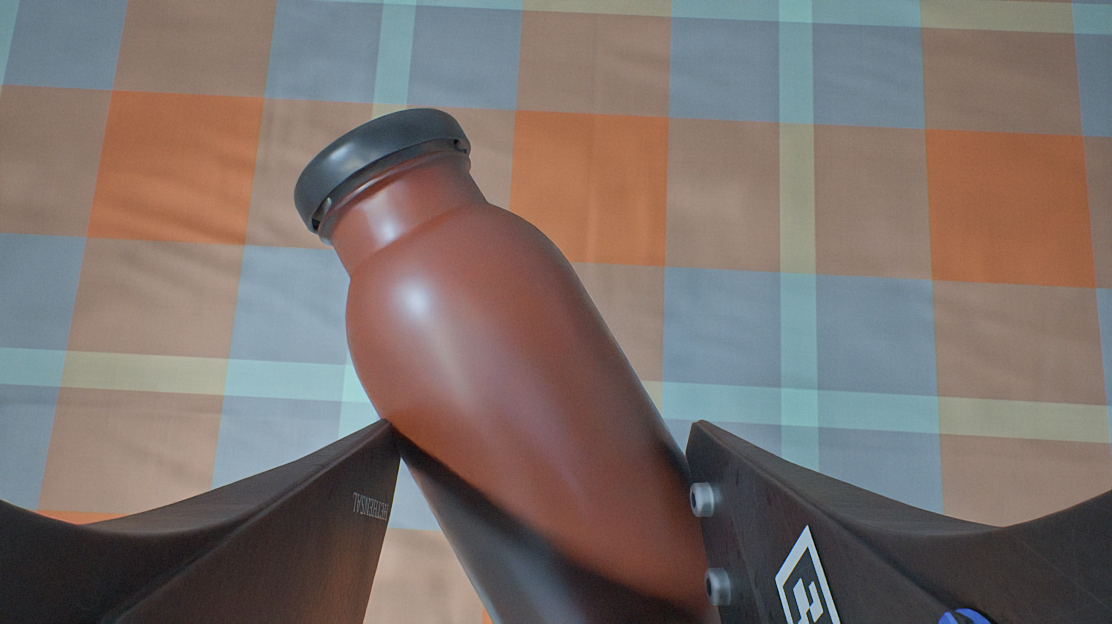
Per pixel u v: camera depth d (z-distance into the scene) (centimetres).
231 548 7.4
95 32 34.6
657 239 32.6
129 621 5.7
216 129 33.6
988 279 32.1
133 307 32.1
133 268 32.4
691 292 32.1
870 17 34.5
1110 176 33.0
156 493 30.6
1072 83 33.8
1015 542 5.2
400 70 34.1
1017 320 31.8
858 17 34.5
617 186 33.0
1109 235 32.5
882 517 7.9
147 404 31.3
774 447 30.8
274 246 32.6
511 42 34.4
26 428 31.1
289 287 32.2
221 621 7.3
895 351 31.6
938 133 33.4
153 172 33.3
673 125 33.6
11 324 32.0
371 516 12.7
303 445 30.9
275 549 8.5
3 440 31.0
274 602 8.6
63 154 33.4
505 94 33.9
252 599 8.0
